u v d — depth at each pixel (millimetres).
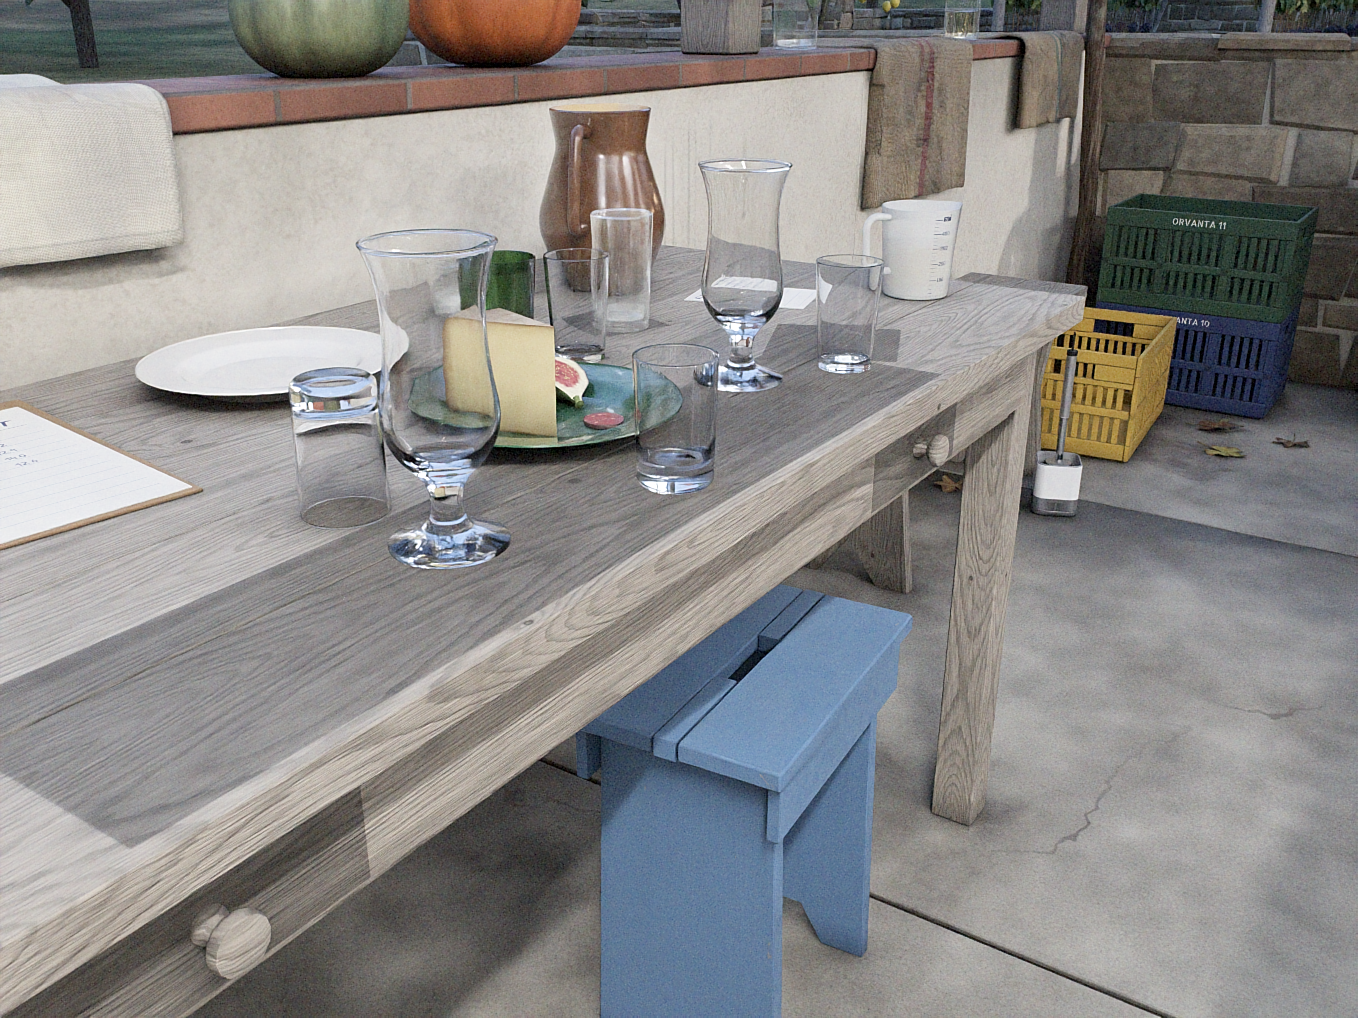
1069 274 3844
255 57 1484
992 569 1601
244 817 559
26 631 707
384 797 681
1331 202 3616
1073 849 1705
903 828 1749
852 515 1139
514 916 1580
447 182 1613
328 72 1487
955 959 1509
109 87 1191
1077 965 1499
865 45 2528
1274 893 1621
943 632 2295
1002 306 1471
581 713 829
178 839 533
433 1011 1431
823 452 992
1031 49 3173
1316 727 1993
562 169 1465
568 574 779
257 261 1394
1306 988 1464
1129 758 1911
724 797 1187
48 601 743
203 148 1307
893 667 1378
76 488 906
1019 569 2551
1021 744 1947
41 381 1177
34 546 818
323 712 627
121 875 511
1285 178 3675
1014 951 1525
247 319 1399
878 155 2595
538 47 1722
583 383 1096
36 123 1118
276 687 650
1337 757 1914
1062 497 2793
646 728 1164
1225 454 3177
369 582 768
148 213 1219
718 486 921
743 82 2155
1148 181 3882
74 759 588
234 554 806
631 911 1304
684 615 917
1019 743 1950
